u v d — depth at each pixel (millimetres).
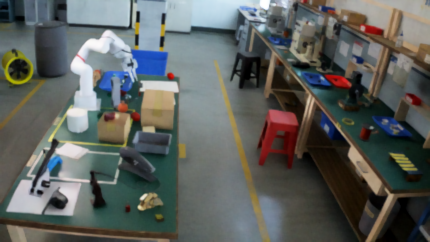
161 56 4065
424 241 2216
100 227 1278
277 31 5111
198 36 7497
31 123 3292
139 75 2832
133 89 2551
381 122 2566
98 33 6841
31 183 1369
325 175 2915
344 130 2365
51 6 7116
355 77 2620
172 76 2798
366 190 2764
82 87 2121
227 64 5869
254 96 4697
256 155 3322
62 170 1562
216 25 7996
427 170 1973
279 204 2683
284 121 3043
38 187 1369
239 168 3086
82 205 1372
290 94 4601
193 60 5840
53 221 1258
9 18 7043
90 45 2169
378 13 3161
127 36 6837
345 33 3860
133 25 7447
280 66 5749
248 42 6202
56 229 1252
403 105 2592
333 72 3667
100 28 7256
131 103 2329
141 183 1569
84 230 1264
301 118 3939
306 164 3276
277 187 2889
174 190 1557
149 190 1532
